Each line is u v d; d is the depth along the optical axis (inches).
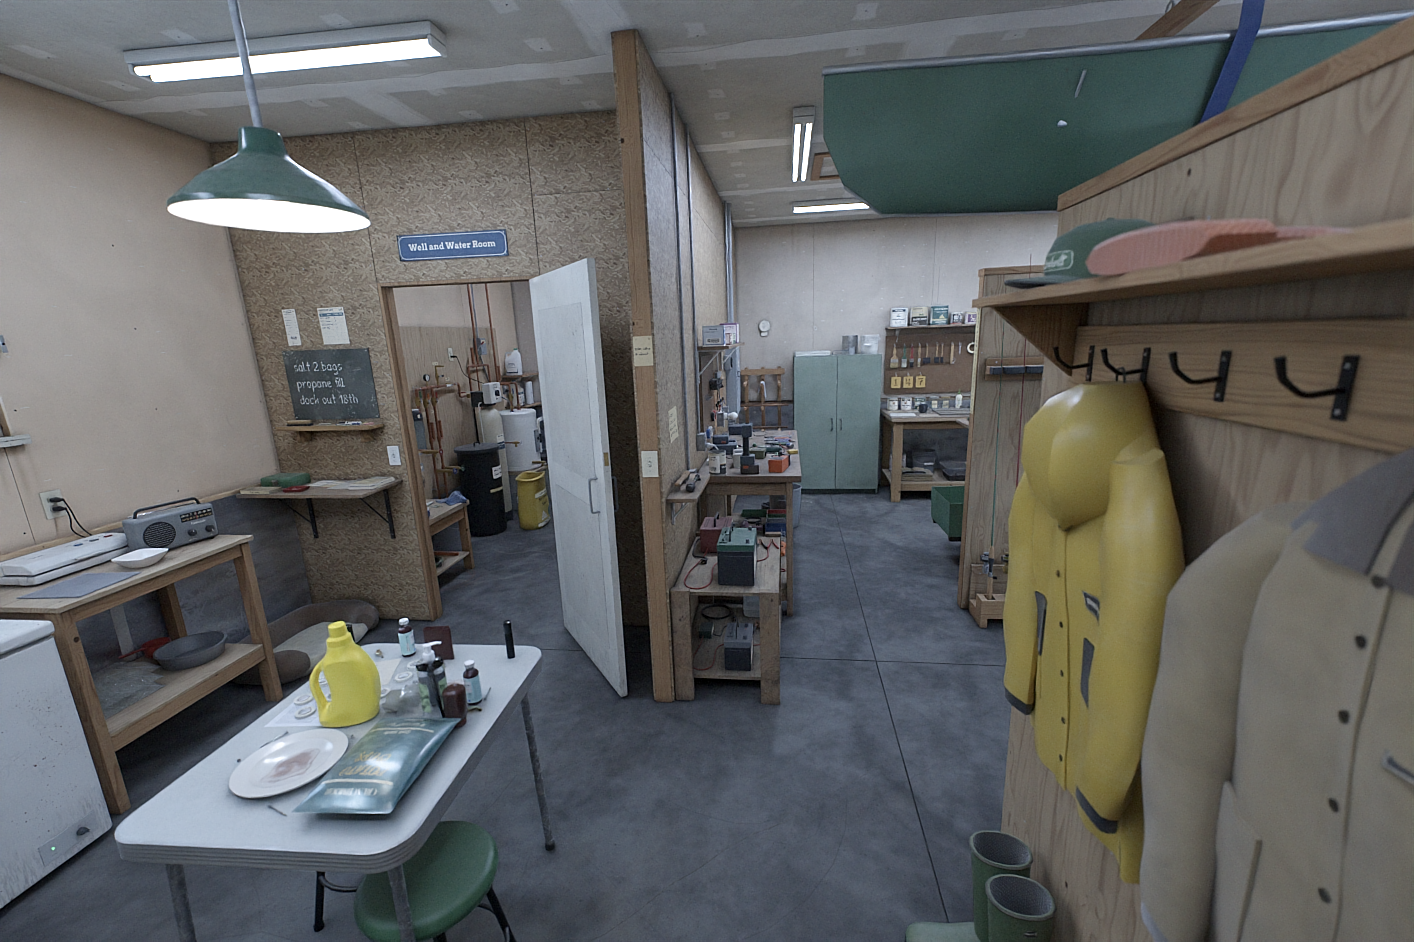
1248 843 28.43
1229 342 34.91
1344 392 27.73
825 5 82.98
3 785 75.76
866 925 69.85
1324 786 24.66
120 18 81.13
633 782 93.35
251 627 115.27
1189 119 69.00
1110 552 38.10
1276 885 27.32
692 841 82.12
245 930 72.48
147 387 116.34
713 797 89.72
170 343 120.65
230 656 111.79
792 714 108.41
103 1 77.25
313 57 86.86
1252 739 27.89
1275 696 26.81
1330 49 62.84
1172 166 41.23
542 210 123.33
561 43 90.67
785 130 132.83
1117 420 40.41
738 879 76.21
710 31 88.70
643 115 90.71
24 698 77.67
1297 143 31.35
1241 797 29.04
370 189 126.89
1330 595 24.53
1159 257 27.49
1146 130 70.57
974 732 101.99
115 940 72.15
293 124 119.82
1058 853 59.01
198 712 116.48
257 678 121.88
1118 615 37.69
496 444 215.40
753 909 72.22
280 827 49.43
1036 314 53.04
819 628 139.36
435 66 96.81
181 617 118.30
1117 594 37.89
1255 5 62.23
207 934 72.24
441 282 129.50
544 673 124.86
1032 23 90.44
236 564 112.25
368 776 51.03
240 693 122.28
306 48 86.71
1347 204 28.60
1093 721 40.85
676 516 116.03
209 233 128.90
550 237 124.41
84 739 84.24
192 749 105.72
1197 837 32.30
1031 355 130.59
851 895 73.55
